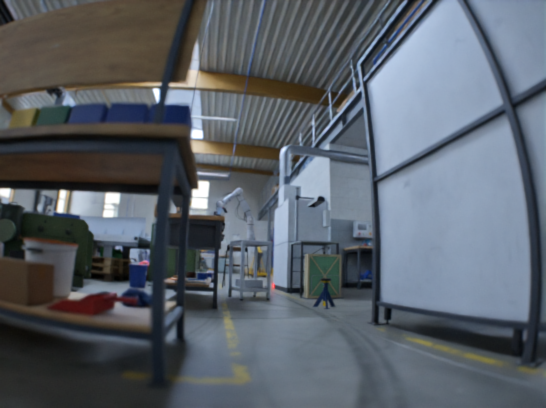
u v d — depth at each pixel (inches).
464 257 46.01
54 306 30.95
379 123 78.89
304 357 45.93
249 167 690.66
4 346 27.75
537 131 29.47
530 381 21.91
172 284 99.82
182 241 56.27
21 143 30.67
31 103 334.08
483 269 41.03
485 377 27.73
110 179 52.53
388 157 74.33
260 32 265.01
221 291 172.35
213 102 407.16
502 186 37.64
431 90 54.98
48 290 34.74
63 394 21.60
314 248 184.90
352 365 40.81
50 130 30.77
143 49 36.50
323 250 176.87
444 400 24.47
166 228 33.48
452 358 38.19
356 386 32.28
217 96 394.87
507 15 29.11
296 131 496.79
